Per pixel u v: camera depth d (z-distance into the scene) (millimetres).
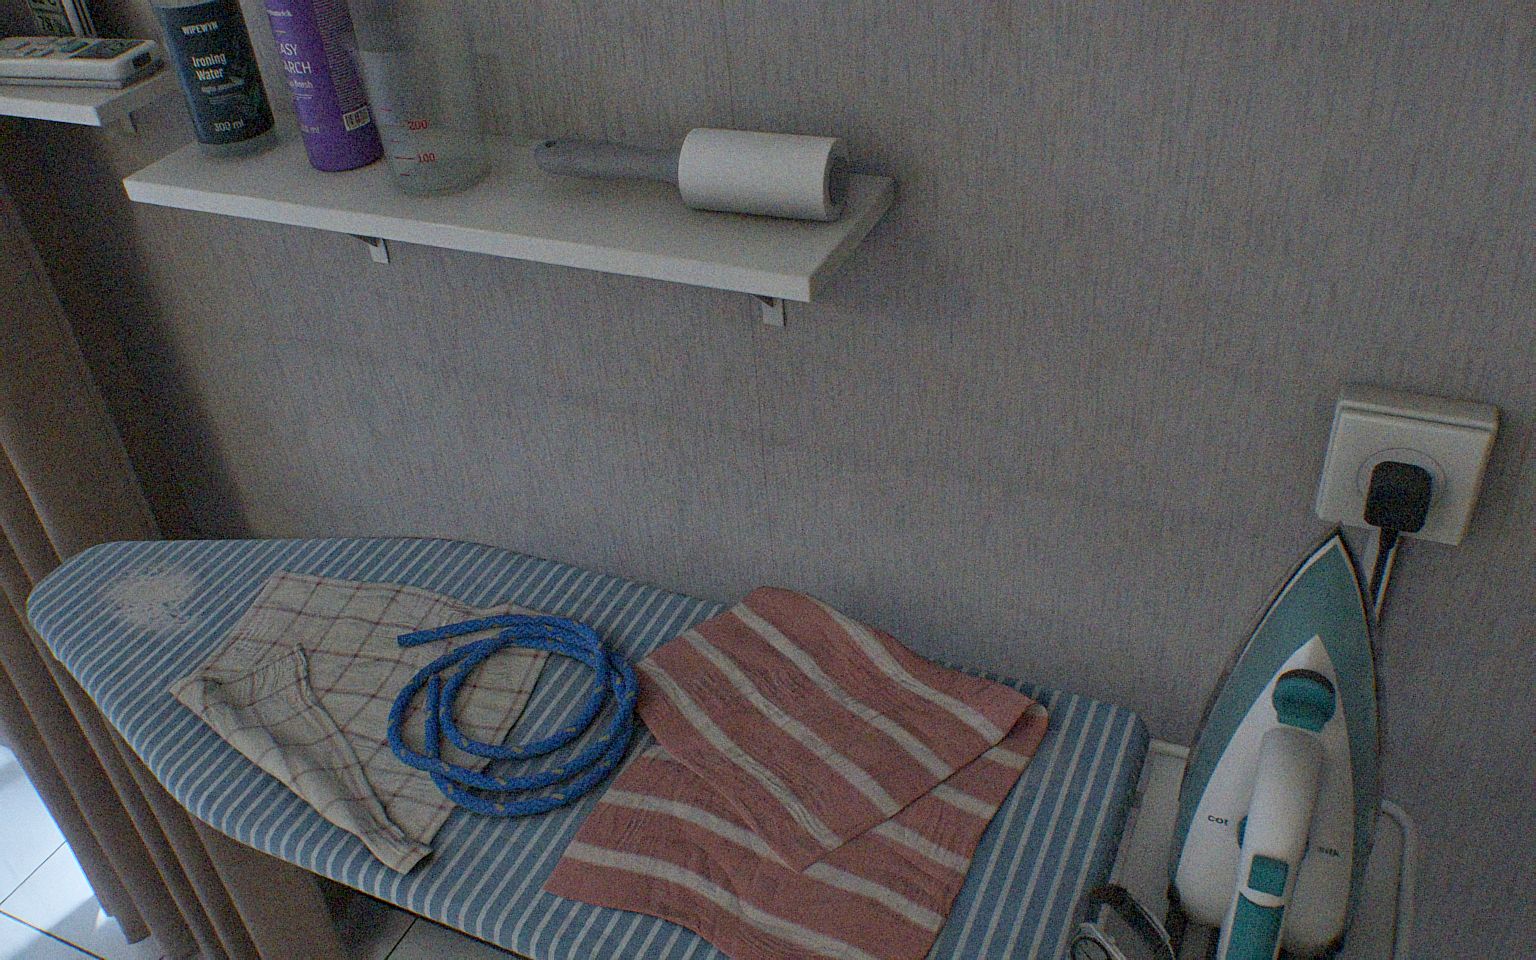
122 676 1089
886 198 901
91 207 1312
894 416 1025
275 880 1651
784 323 1018
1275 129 783
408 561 1178
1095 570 1024
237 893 1630
